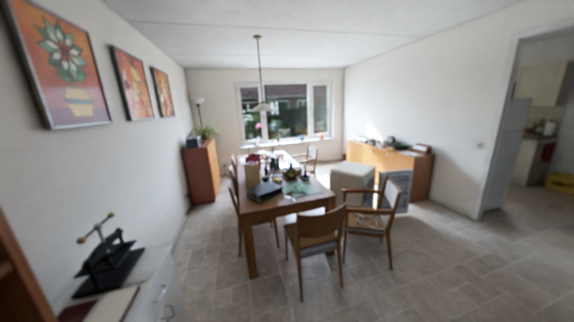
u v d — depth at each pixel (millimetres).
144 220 1761
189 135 3788
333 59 3967
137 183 1720
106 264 948
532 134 3339
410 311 1461
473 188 2481
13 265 371
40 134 917
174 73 3269
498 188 2578
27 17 884
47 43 972
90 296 902
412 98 3185
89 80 1238
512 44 1973
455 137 2619
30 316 401
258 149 4862
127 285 952
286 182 2253
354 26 2319
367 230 1784
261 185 2021
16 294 384
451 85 2591
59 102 1004
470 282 1659
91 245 1137
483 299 1512
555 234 2154
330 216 1424
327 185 3853
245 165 2103
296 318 1460
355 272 1831
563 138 3165
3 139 767
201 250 2239
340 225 1532
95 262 896
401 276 1760
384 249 2096
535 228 2272
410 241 2191
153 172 2058
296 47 3022
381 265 1892
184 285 1794
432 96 2859
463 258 1914
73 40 1142
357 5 1821
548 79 3058
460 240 2158
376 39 2845
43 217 885
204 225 2731
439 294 1574
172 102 2858
